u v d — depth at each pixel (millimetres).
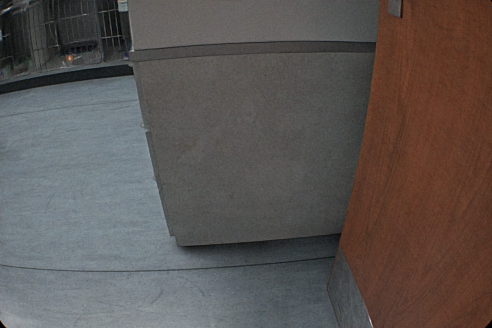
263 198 1144
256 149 1026
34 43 2553
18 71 2645
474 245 389
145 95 891
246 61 861
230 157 1035
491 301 318
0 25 2641
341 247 943
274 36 827
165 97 901
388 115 619
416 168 541
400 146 588
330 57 871
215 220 1186
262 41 833
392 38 555
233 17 789
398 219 613
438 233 482
